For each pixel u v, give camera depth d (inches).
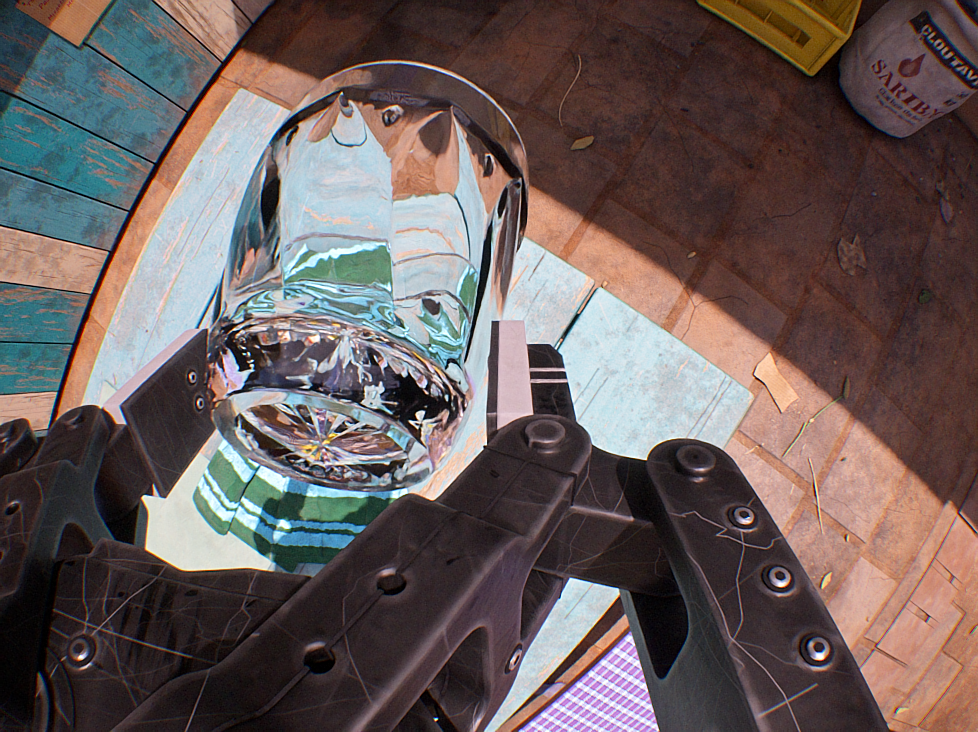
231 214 16.73
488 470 2.26
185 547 17.10
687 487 2.09
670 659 2.04
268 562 16.69
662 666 2.01
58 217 36.69
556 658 15.84
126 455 2.87
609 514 2.24
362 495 16.06
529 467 2.27
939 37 22.21
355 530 16.25
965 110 36.10
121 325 17.32
